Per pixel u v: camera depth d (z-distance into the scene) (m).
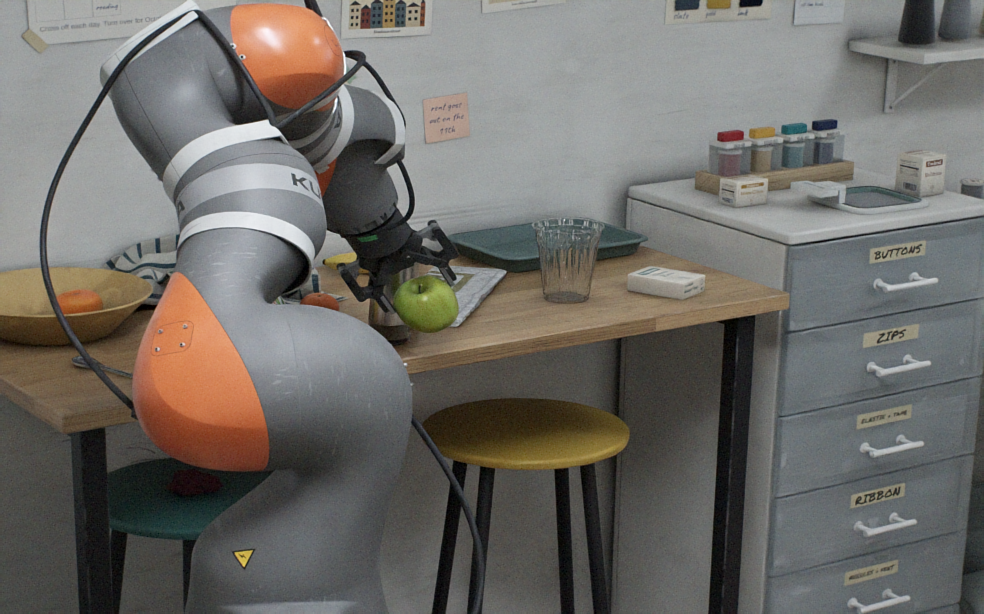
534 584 3.746
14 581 3.208
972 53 3.690
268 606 2.046
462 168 3.419
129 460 3.251
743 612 3.533
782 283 3.316
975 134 4.000
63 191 3.071
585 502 3.314
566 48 3.459
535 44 3.425
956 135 3.975
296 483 2.067
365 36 3.256
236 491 3.067
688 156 3.655
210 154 2.142
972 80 3.956
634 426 3.681
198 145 2.151
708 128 3.660
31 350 2.891
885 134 3.880
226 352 1.990
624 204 3.612
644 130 3.589
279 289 2.140
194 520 2.955
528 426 3.355
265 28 2.213
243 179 2.117
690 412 3.551
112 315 2.892
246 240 2.078
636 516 3.722
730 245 3.396
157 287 3.083
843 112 3.812
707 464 3.540
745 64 3.663
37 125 3.021
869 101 3.837
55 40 2.998
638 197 3.561
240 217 2.091
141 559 3.313
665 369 3.585
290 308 2.044
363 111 2.536
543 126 3.479
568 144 3.515
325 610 2.044
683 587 3.650
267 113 2.179
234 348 1.992
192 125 2.176
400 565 3.580
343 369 2.002
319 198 2.163
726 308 3.158
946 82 3.923
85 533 2.737
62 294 2.981
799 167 3.588
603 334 3.049
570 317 3.076
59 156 3.052
